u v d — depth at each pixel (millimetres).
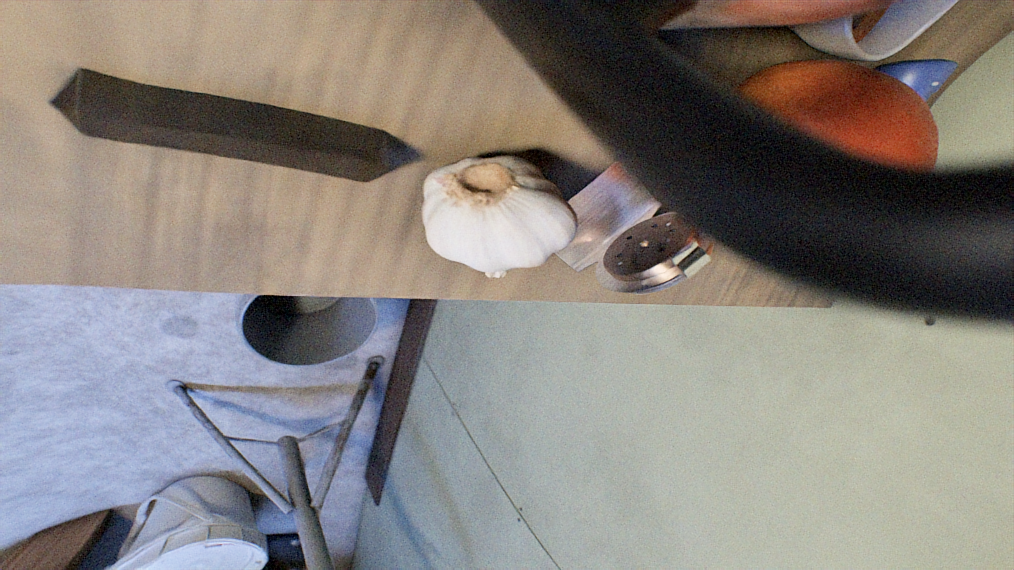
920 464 320
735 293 332
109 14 140
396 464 1309
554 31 77
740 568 426
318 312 1176
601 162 239
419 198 212
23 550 1161
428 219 185
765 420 440
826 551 366
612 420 617
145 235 175
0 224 154
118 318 1005
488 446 884
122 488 1212
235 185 181
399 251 220
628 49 67
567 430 693
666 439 540
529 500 757
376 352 1323
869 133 172
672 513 516
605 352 639
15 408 1014
